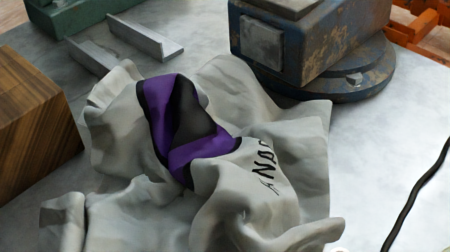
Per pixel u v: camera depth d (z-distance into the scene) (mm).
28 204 345
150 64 497
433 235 299
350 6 384
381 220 315
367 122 401
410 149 370
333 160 367
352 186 343
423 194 330
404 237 301
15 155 332
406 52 491
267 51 385
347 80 416
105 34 562
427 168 351
